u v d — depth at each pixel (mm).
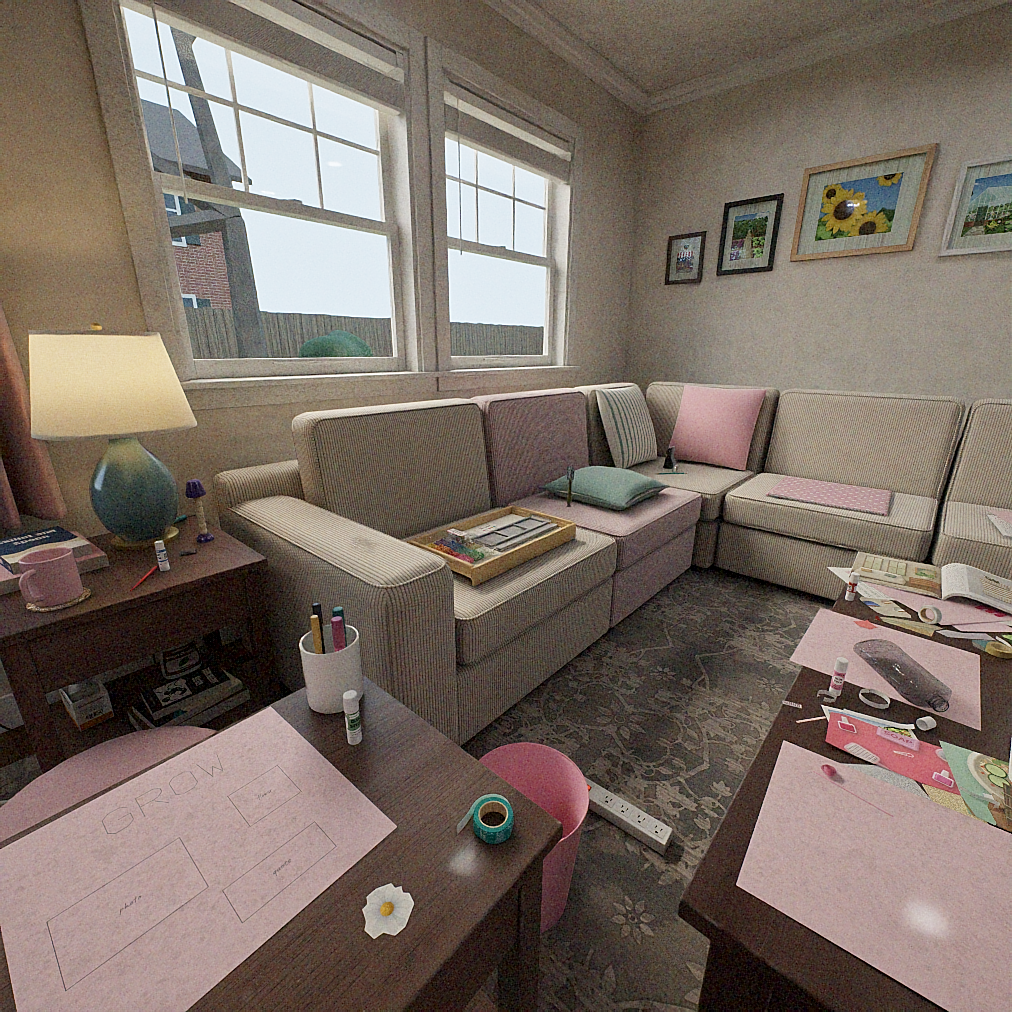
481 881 506
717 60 2732
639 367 3619
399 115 2019
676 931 963
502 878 509
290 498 1596
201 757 655
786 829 689
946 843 669
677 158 3134
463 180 2432
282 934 459
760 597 2259
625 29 2471
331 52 1748
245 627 1651
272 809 582
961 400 2228
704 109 2975
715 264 3128
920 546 1879
